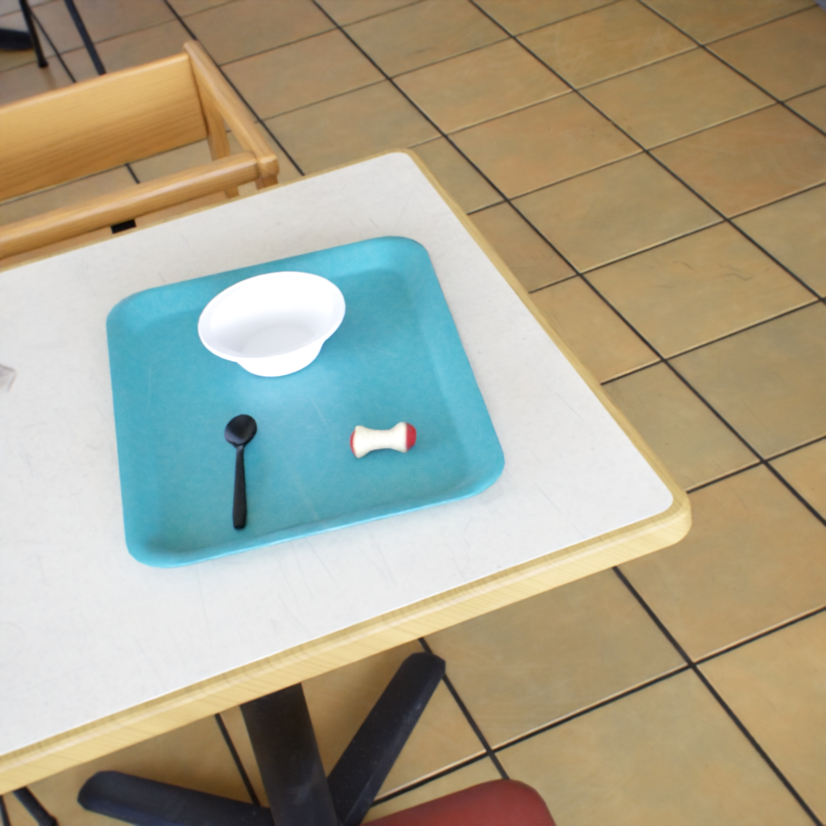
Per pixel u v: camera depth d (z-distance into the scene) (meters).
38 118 2.358
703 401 2.793
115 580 1.538
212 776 2.321
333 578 1.500
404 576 1.489
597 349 2.939
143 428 1.692
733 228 3.167
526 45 3.850
